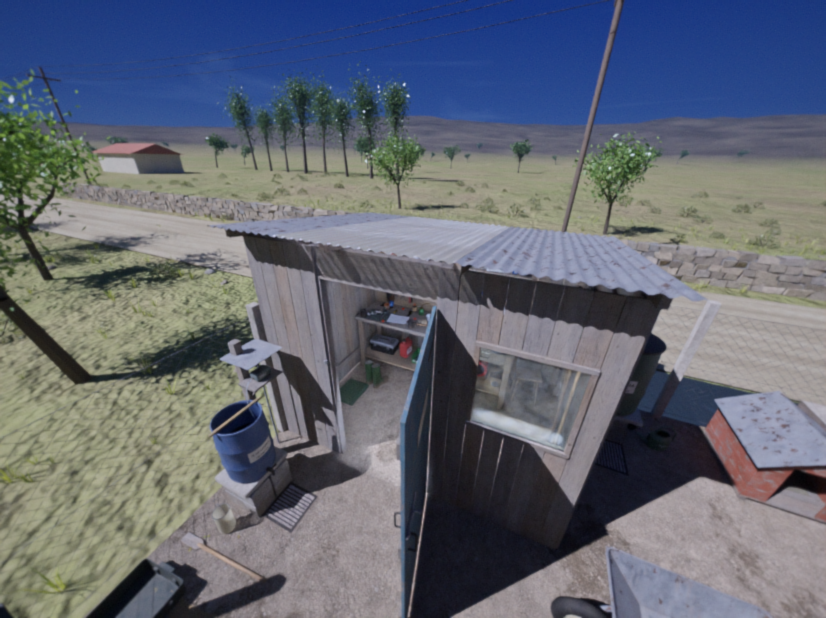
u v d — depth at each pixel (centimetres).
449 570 233.8
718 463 324.2
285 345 283.2
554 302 165.5
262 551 242.2
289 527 258.2
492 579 229.4
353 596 218.6
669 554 247.0
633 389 313.4
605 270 162.4
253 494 253.4
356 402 392.8
